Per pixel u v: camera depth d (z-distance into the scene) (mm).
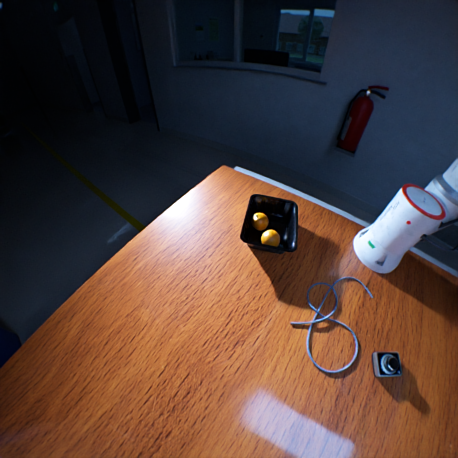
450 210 320
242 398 291
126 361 327
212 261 479
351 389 284
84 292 418
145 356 336
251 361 333
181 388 301
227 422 265
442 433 194
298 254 489
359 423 242
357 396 274
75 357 321
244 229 485
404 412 238
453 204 308
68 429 232
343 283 431
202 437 248
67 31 3044
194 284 440
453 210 315
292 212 536
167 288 433
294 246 445
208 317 391
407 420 227
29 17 2672
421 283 412
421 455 180
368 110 1053
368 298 401
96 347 339
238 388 302
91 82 4267
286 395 290
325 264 467
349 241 512
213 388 303
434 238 1452
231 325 380
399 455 191
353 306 392
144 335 363
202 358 338
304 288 428
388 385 276
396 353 301
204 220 567
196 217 575
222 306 406
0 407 226
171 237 528
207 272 460
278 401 284
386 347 325
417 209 304
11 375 273
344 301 402
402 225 345
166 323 381
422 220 304
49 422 233
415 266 448
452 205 311
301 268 462
